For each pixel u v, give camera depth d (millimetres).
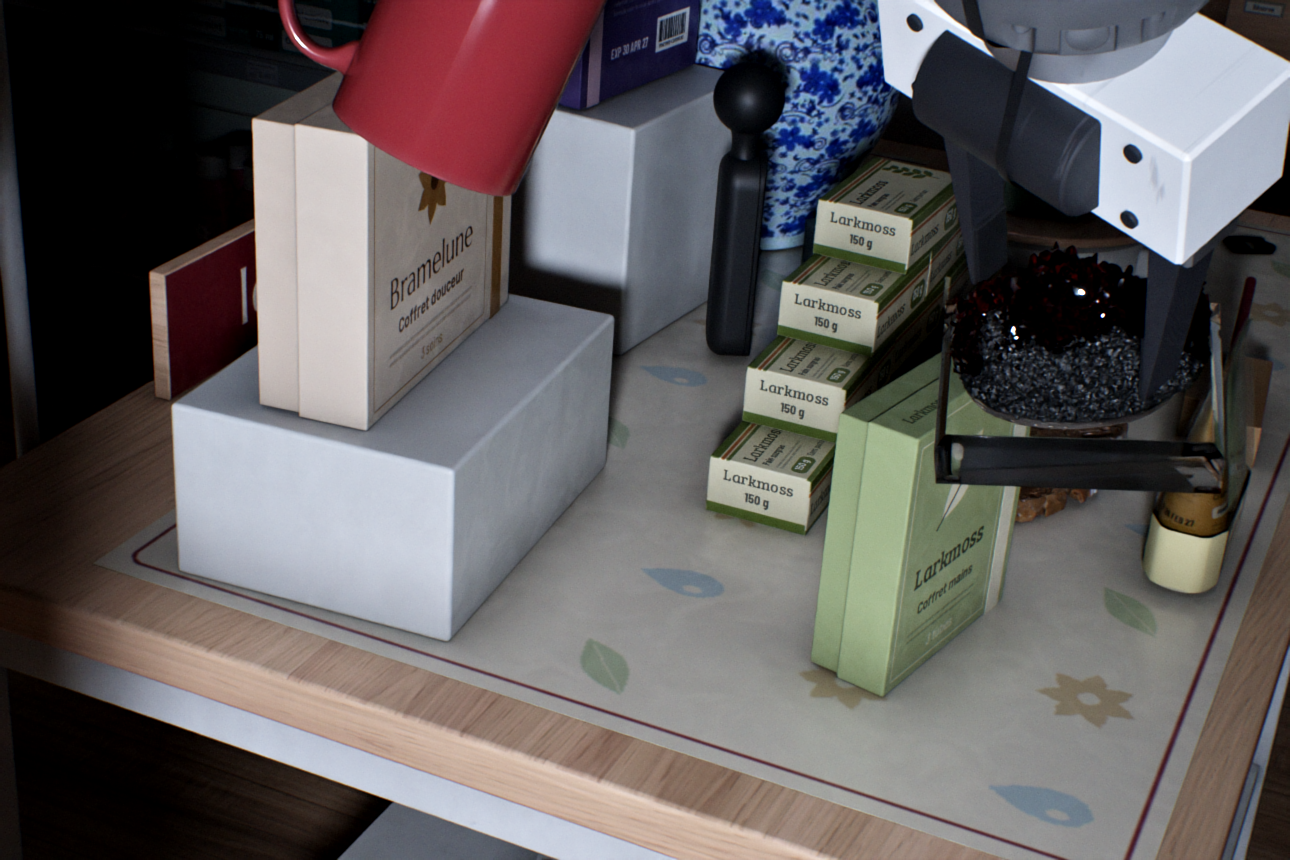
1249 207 4083
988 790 930
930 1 619
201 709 1042
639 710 970
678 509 1155
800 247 1548
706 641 1030
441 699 969
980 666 1025
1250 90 575
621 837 925
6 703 1140
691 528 1136
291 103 973
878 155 1762
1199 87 579
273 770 2196
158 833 2089
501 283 1144
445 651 1007
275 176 958
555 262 1341
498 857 1650
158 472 1159
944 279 1310
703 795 913
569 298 1346
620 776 922
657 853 945
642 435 1239
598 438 1172
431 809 998
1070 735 974
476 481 1001
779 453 1149
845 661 999
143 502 1126
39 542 1081
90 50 3243
